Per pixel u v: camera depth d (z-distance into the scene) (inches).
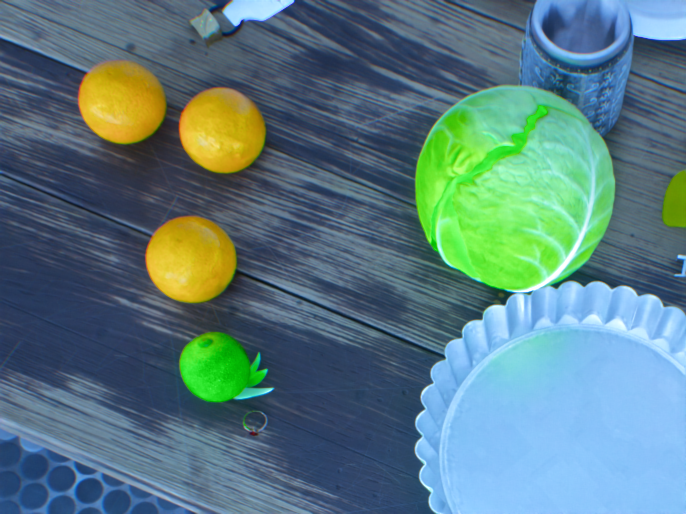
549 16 40.16
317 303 40.37
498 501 38.29
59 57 42.78
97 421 38.62
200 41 43.27
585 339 40.19
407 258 40.98
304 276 40.58
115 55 42.92
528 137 35.40
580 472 38.73
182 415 38.83
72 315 39.72
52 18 43.27
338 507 38.13
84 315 39.74
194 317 39.91
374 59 43.39
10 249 40.35
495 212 35.36
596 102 40.35
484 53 43.70
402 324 40.21
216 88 40.02
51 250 40.41
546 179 35.27
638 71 43.79
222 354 36.60
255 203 41.35
